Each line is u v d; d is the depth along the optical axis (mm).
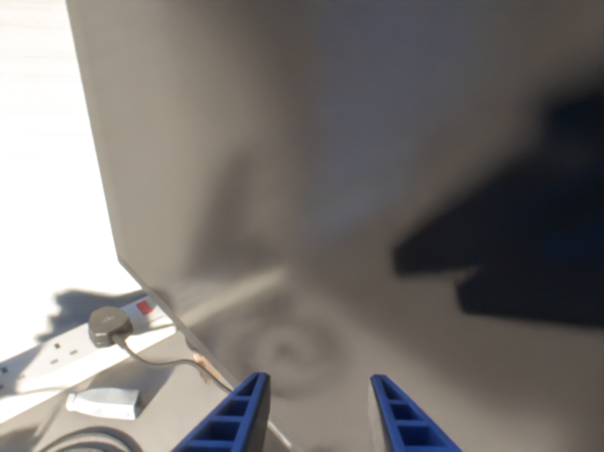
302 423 350
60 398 554
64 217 640
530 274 172
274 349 343
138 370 594
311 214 256
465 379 213
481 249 184
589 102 139
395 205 209
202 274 394
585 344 165
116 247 555
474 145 171
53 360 556
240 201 307
